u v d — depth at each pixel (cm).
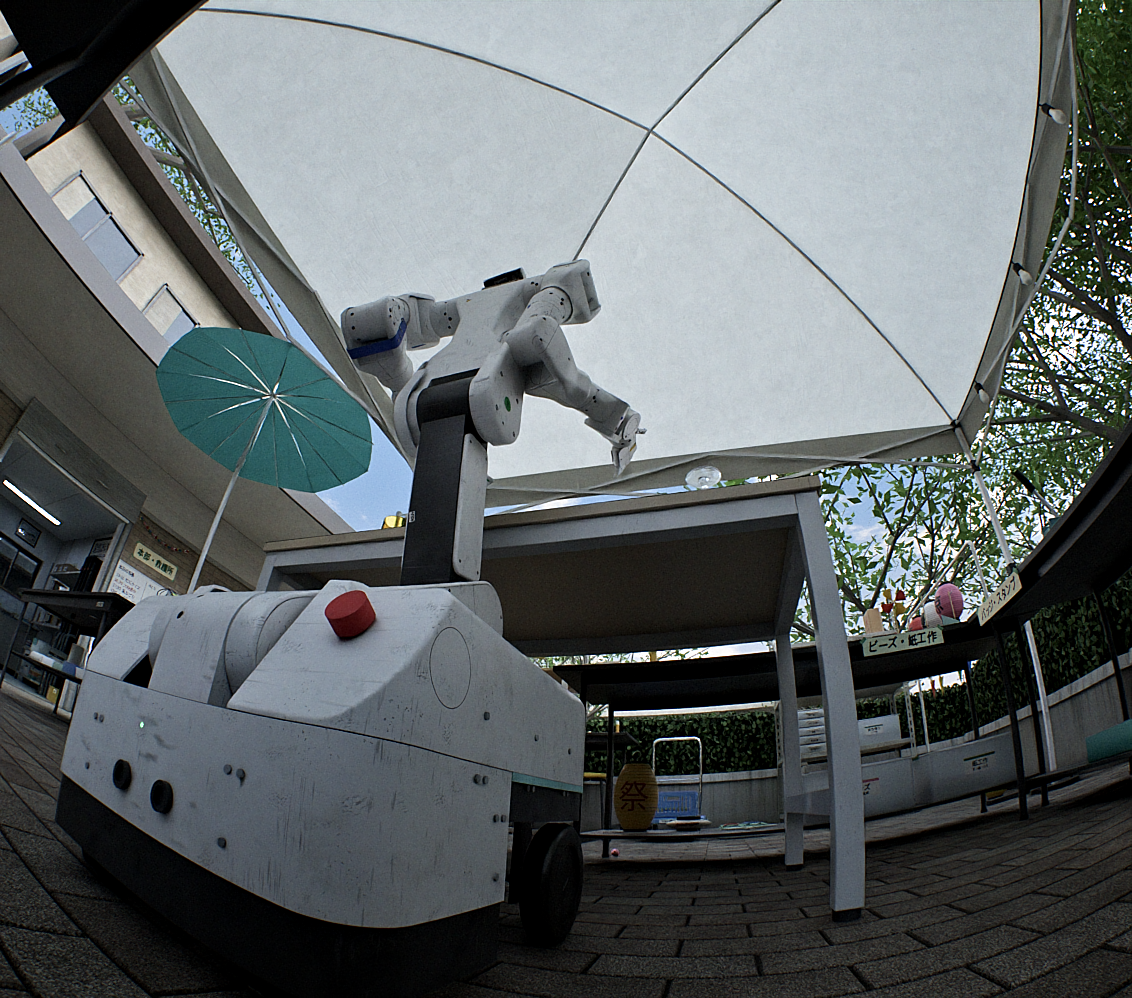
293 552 127.8
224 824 27.7
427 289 218.8
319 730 30.4
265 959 21.4
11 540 524.8
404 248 200.1
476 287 227.6
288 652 38.7
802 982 32.1
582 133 192.2
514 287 125.4
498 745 44.3
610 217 225.8
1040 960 16.6
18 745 73.5
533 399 279.3
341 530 584.5
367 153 165.4
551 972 42.0
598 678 172.4
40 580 566.8
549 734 57.4
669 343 246.8
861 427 250.3
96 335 320.9
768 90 154.0
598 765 361.3
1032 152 106.1
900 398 236.3
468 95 163.3
